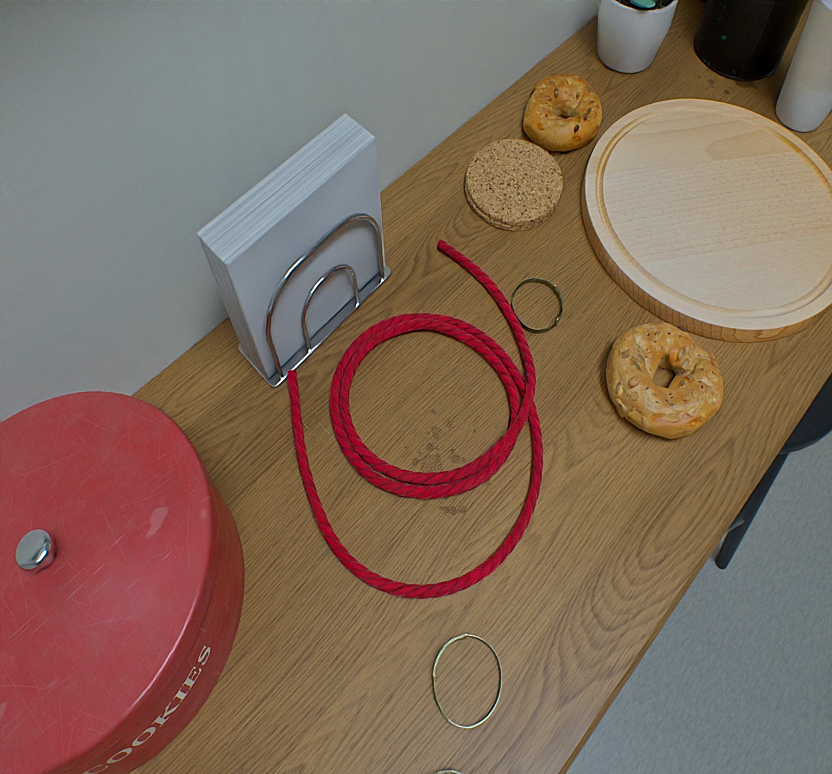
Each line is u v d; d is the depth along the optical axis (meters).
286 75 0.454
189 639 0.341
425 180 0.614
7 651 0.330
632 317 0.532
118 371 0.489
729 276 0.529
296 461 0.476
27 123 0.342
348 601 0.426
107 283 0.437
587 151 0.628
